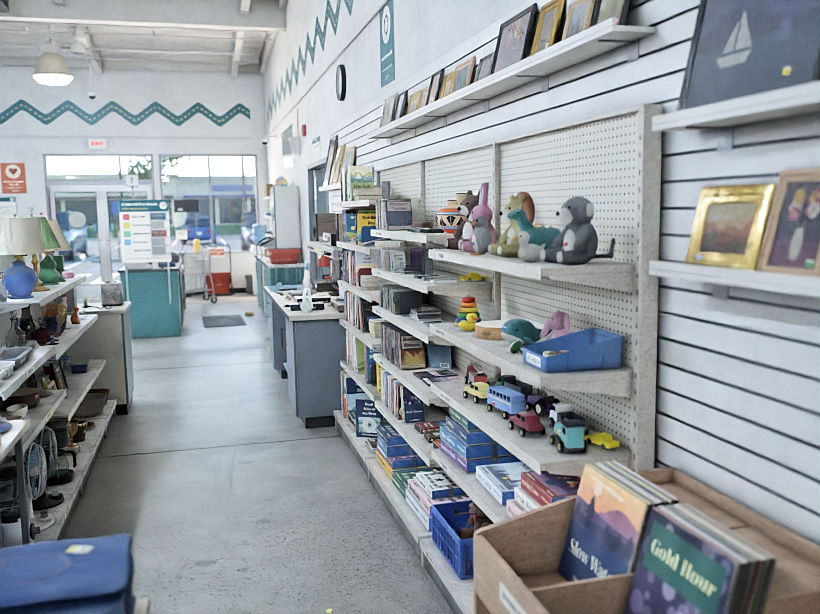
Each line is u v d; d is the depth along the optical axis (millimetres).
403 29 5143
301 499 4466
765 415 1933
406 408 4134
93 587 1484
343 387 5594
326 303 6472
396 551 3767
